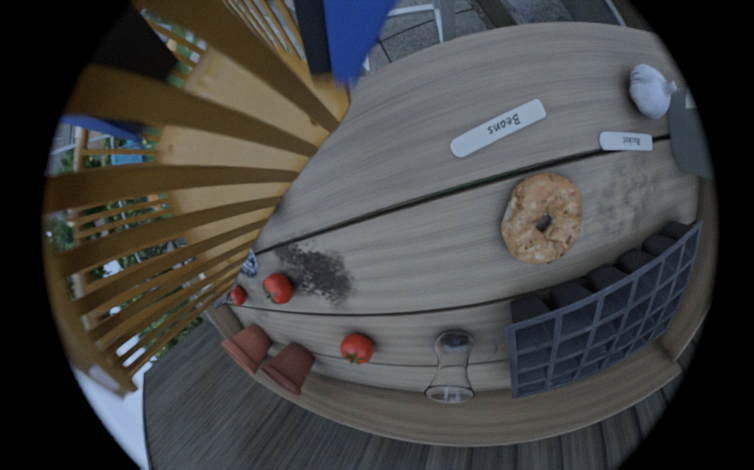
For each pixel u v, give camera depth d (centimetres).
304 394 39.1
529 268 16.6
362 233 21.8
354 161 18.9
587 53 6.2
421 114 15.1
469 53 11.3
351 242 22.8
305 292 30.1
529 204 12.4
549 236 13.6
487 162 14.8
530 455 12.5
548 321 14.4
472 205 16.7
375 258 22.5
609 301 11.0
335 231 23.1
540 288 16.8
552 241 13.1
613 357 11.0
